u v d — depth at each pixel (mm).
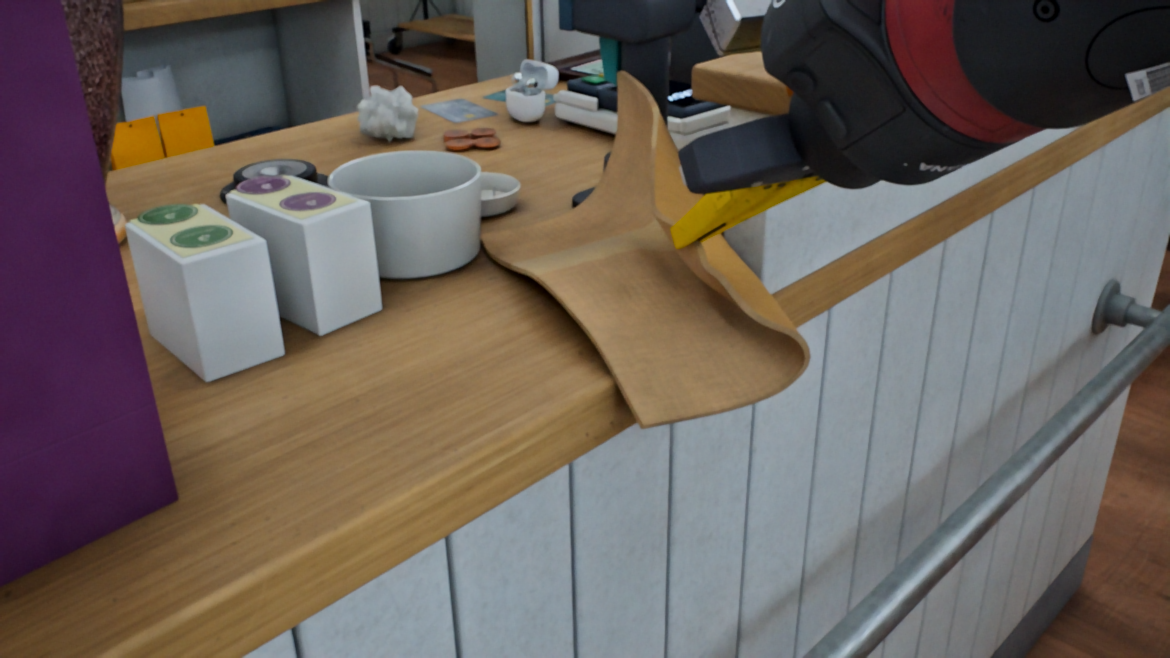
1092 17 302
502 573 591
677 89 1010
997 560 1345
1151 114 1182
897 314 879
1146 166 1289
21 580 441
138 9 1900
